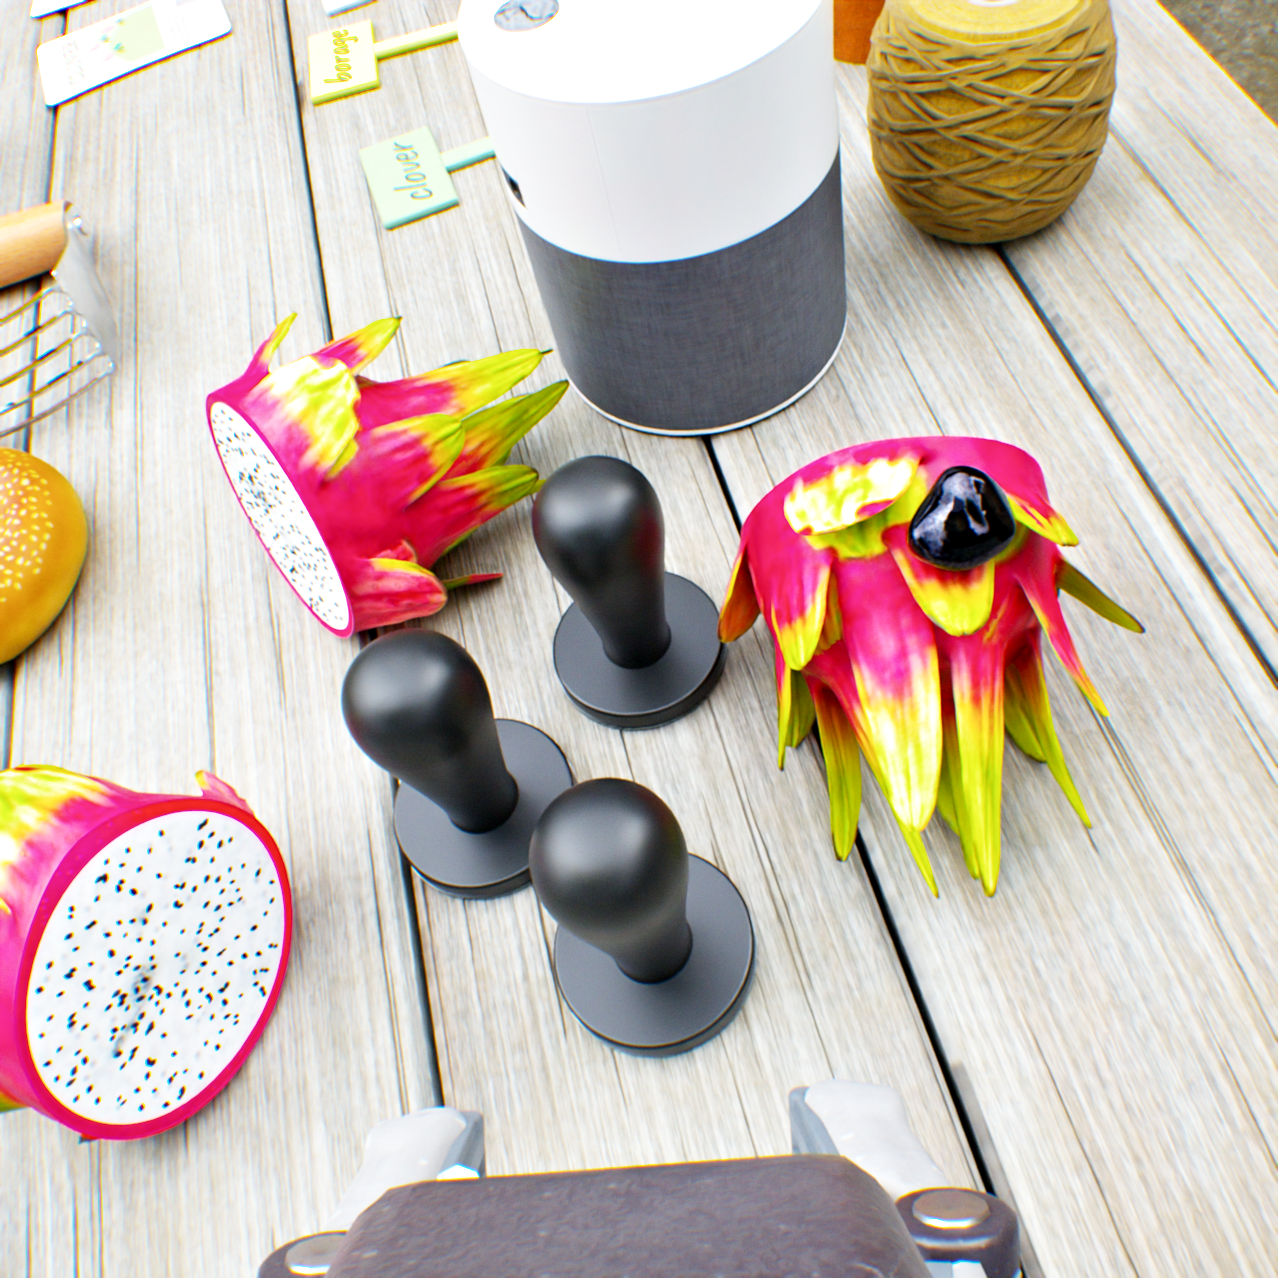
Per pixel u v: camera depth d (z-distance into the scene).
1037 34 0.411
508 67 0.354
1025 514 0.308
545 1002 0.348
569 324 0.431
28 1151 0.348
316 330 0.522
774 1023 0.335
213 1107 0.347
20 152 0.641
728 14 0.351
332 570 0.377
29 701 0.437
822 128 0.379
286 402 0.360
